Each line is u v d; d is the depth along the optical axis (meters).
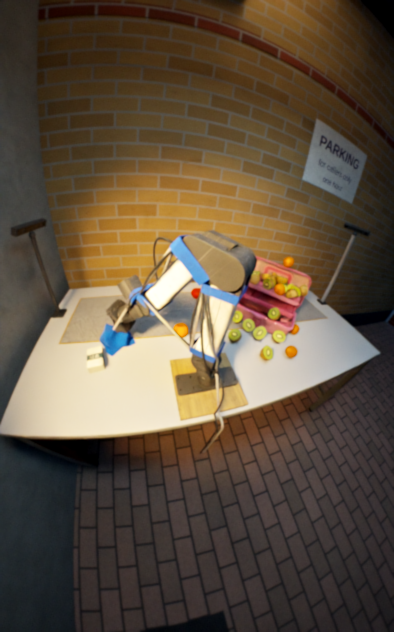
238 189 0.846
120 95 0.443
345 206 1.002
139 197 0.773
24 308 0.549
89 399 0.432
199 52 0.366
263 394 0.518
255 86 0.492
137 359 0.575
